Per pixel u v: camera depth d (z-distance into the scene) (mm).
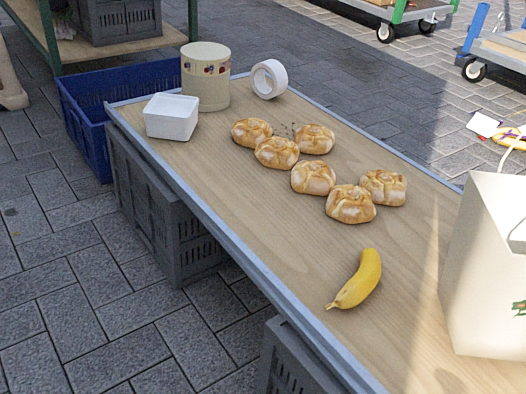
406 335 729
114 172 1328
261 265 824
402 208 985
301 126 1238
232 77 1452
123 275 1228
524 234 720
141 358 1035
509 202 691
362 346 708
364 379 661
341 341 712
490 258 588
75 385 975
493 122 1913
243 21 2940
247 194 988
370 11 2701
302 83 2255
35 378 981
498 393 661
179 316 1131
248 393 987
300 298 774
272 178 1041
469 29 2246
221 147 1129
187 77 1218
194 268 1198
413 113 2080
